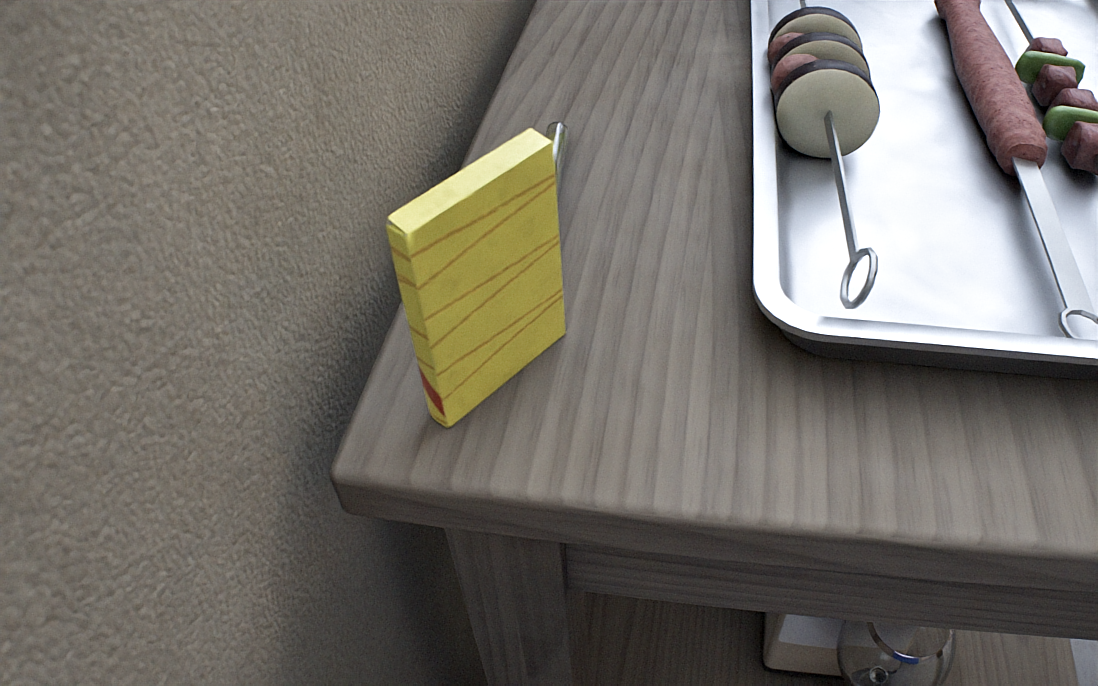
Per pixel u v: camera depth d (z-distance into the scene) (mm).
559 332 372
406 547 506
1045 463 308
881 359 344
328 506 387
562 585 418
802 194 432
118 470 235
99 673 229
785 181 437
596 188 451
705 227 422
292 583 355
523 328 349
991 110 443
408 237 275
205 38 257
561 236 424
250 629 319
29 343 196
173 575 265
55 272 203
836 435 326
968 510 297
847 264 391
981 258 389
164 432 256
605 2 620
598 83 531
